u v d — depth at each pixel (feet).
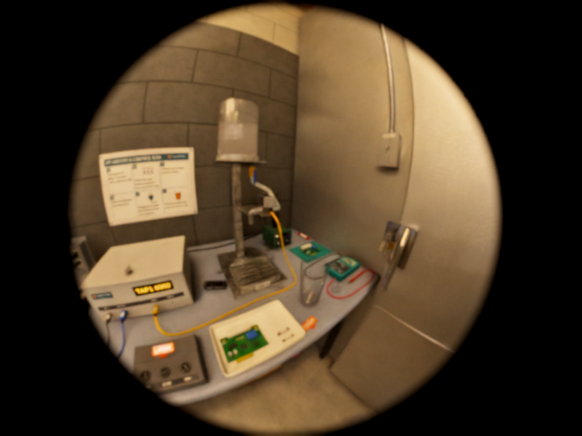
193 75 1.413
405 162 1.266
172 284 0.993
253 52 1.698
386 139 1.258
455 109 0.569
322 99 1.992
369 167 1.641
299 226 3.037
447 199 0.812
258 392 1.809
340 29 1.247
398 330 1.187
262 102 2.145
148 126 1.350
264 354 0.801
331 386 1.914
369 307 1.533
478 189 0.582
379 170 1.540
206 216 2.217
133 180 1.431
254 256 2.053
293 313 1.183
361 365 1.587
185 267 1.243
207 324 0.974
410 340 1.047
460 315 0.665
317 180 2.435
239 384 0.610
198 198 2.069
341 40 1.336
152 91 1.192
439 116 0.704
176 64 1.202
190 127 1.690
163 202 1.763
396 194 1.418
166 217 1.851
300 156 2.696
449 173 0.764
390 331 1.270
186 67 1.302
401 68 0.936
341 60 1.491
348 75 1.504
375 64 1.151
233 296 1.305
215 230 2.367
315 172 2.444
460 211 0.730
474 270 0.623
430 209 0.945
